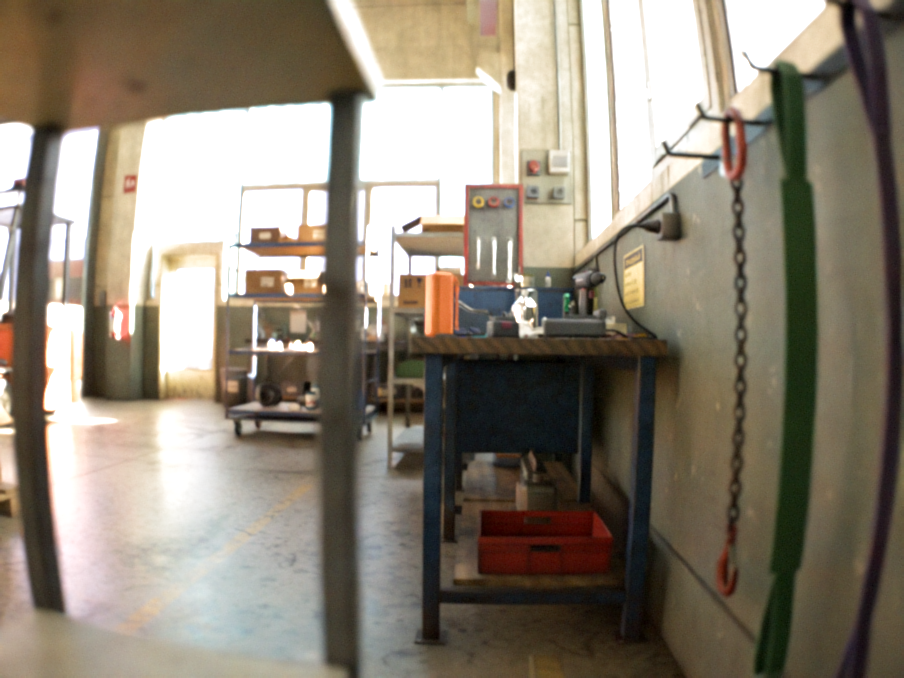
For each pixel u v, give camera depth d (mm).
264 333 7406
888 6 589
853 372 784
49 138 620
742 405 1055
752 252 1159
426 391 1661
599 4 3109
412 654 1564
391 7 7982
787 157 821
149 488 3220
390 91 8056
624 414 2305
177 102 603
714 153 1335
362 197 622
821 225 875
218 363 8012
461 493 3470
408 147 8025
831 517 814
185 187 8197
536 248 3670
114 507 2768
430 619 1648
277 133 8134
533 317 2265
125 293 7753
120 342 7744
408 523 2853
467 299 3277
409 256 5113
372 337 7194
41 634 543
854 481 760
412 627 1738
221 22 441
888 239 586
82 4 374
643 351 1606
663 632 1619
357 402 615
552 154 3591
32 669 465
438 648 1604
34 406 619
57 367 5558
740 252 1062
